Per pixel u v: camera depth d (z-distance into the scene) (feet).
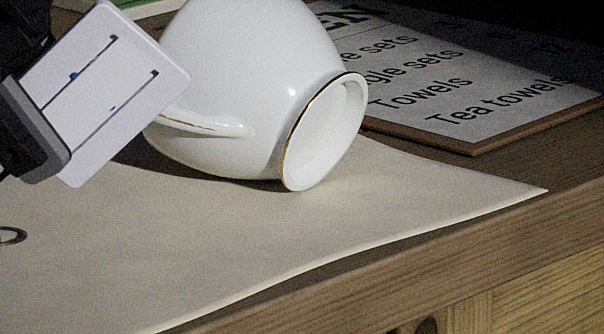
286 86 2.760
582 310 3.180
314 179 2.896
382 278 2.612
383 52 3.643
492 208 2.791
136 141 3.154
